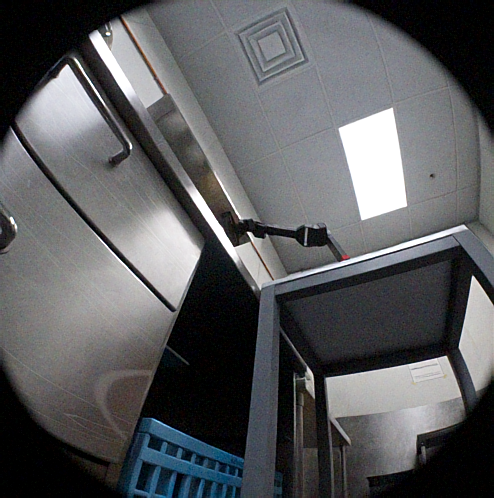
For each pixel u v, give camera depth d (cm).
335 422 110.7
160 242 35.5
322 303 61.8
